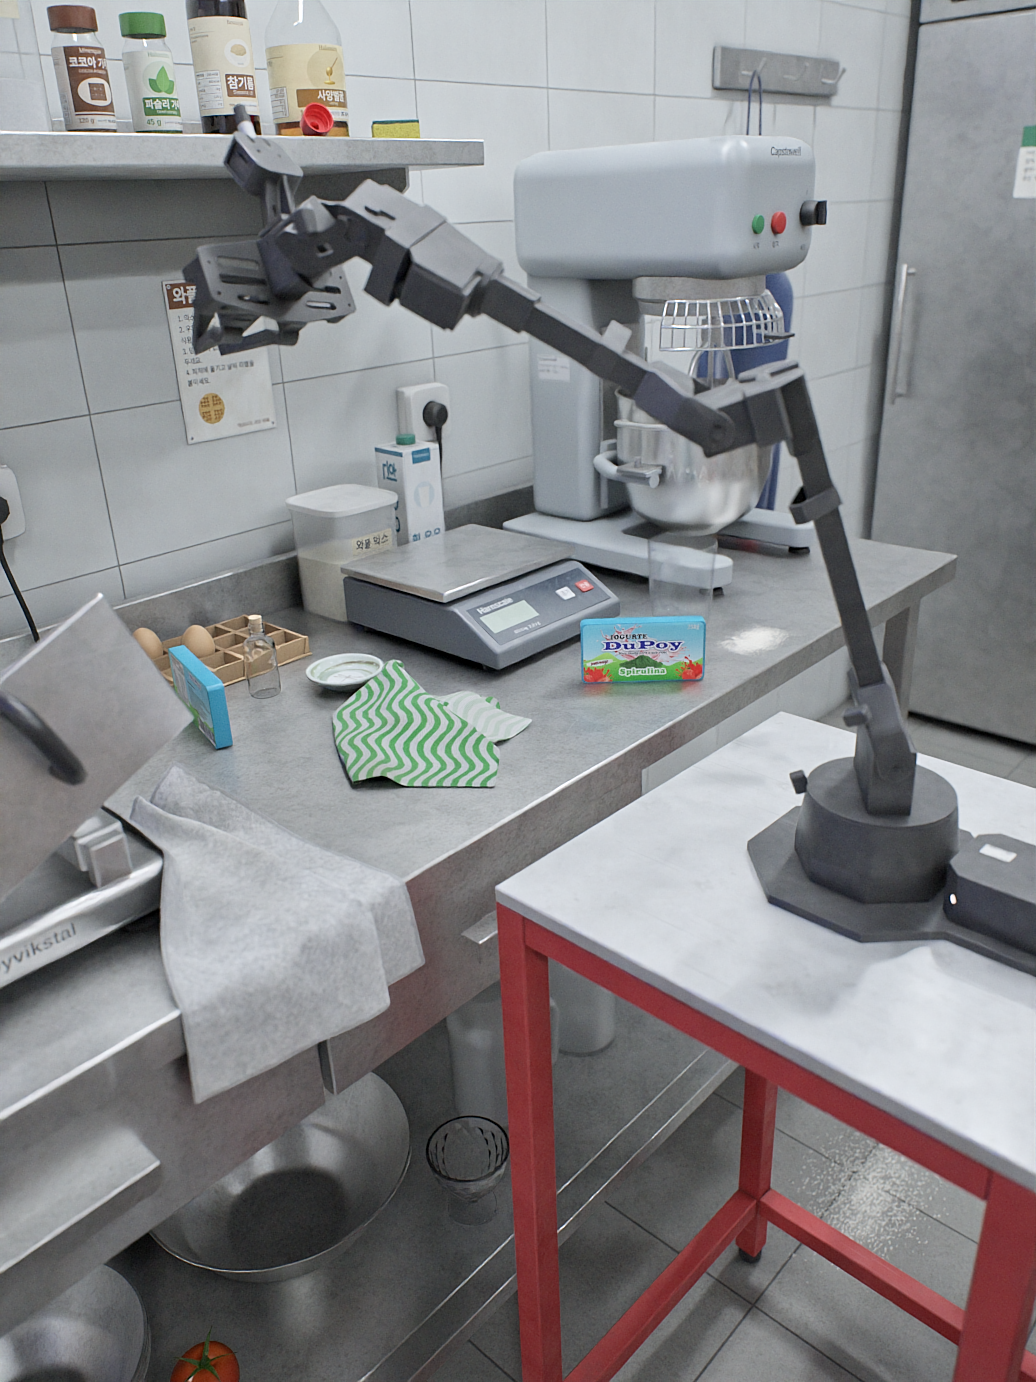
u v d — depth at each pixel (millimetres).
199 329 906
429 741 1184
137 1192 803
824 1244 1453
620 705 1271
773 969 841
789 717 1247
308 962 879
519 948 962
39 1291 792
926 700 3097
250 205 1471
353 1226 1400
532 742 1193
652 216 1506
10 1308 778
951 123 2575
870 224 2713
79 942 847
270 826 1029
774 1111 1477
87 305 1344
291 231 799
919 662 3074
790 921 895
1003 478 2755
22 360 1303
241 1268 1230
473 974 1085
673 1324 1498
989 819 1028
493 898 1078
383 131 1337
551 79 1813
